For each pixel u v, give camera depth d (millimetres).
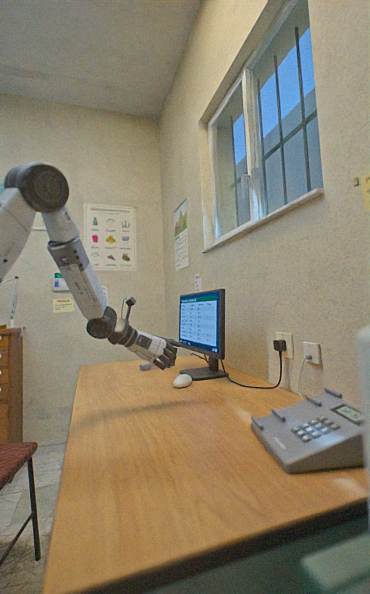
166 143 2433
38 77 2161
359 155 715
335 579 251
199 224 1743
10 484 1787
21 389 2104
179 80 2072
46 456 2117
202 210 1695
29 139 2326
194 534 372
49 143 2370
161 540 364
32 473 1245
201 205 1708
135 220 2532
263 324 1119
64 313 2289
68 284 719
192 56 1814
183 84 1989
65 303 2296
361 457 508
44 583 313
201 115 1687
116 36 1864
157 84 2277
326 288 820
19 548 1294
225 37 1385
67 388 2247
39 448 2149
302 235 909
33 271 2248
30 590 1095
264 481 477
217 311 1080
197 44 1731
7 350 1858
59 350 2254
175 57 2039
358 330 725
